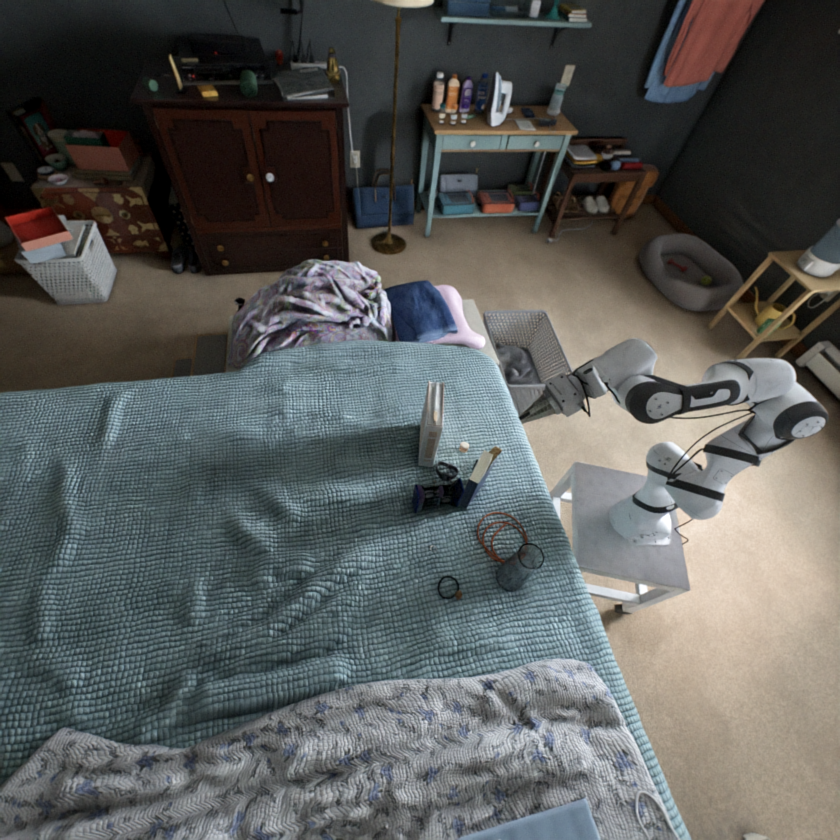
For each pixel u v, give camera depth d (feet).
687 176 11.556
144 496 4.208
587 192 12.172
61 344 7.970
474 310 7.038
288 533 4.114
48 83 8.175
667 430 7.930
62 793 2.859
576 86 9.897
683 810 4.834
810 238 8.892
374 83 9.107
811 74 8.599
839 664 5.847
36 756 2.979
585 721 3.382
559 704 3.395
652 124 10.949
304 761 3.018
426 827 2.931
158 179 9.377
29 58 7.857
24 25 7.510
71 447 4.445
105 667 3.381
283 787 2.988
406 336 6.009
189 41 7.022
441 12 8.083
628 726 3.437
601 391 3.277
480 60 9.135
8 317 8.249
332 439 4.749
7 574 3.715
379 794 2.999
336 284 5.636
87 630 3.516
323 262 5.631
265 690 3.268
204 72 7.048
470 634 3.693
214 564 3.897
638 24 9.175
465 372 5.476
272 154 7.675
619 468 7.369
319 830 2.910
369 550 4.046
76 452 4.415
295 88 7.103
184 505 4.171
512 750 3.102
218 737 3.132
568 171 10.265
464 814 2.999
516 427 5.052
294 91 7.038
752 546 6.731
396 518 4.297
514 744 3.144
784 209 9.311
